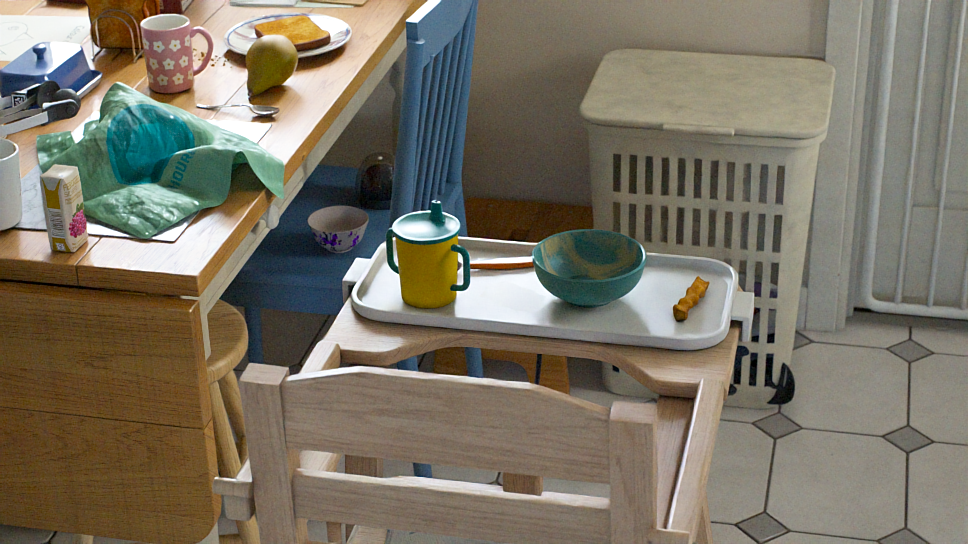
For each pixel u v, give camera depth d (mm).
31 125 2119
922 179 3365
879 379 3280
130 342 2135
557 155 3410
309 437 1583
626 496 1535
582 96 3340
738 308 1942
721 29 3215
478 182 3477
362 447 1575
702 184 2987
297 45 2749
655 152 2977
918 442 3090
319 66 2717
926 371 3302
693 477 1655
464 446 1549
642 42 3262
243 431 2804
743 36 3212
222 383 2736
